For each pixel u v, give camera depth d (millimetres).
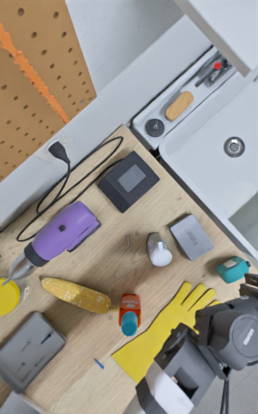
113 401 701
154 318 708
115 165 721
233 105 1089
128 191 670
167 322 698
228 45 264
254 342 377
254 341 377
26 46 246
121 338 706
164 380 402
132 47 441
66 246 520
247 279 533
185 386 419
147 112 732
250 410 1579
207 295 701
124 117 706
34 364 702
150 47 490
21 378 701
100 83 460
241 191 1078
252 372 1585
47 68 290
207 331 411
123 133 724
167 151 944
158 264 546
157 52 530
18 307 709
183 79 735
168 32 495
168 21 461
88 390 702
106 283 711
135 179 671
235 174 1080
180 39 562
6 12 209
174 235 691
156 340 698
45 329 705
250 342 376
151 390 401
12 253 713
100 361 704
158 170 721
